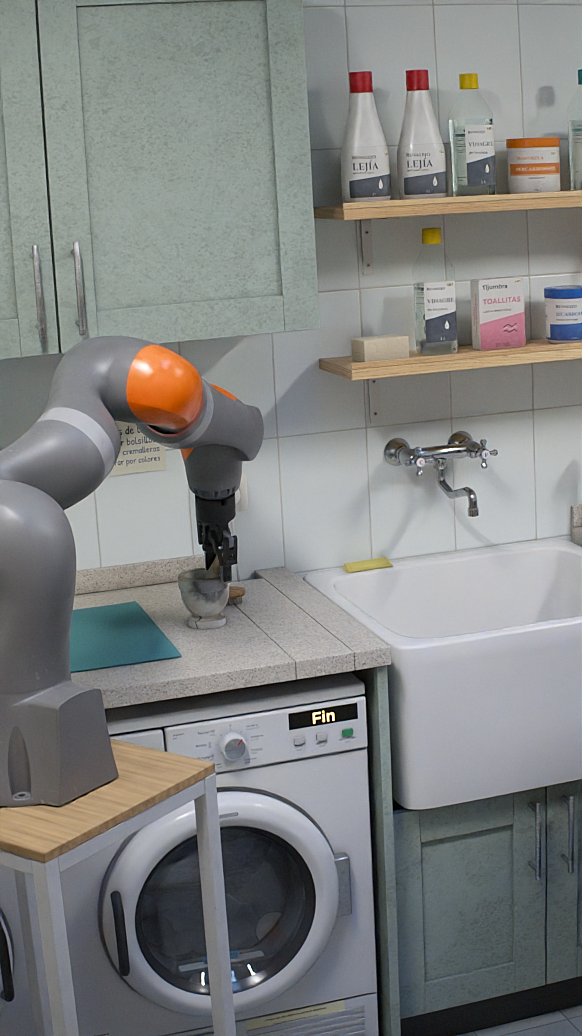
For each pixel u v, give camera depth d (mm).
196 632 3034
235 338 3345
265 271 3003
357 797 2966
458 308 3486
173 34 2859
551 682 3050
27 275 2859
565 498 3660
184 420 2573
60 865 2114
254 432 2879
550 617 3605
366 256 3389
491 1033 3257
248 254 2986
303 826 2896
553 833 3168
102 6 2809
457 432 3538
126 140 2873
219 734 2849
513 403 3572
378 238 3398
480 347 3400
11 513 2190
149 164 2895
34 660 2236
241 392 3372
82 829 2153
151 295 2945
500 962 3202
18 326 2873
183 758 2393
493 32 3384
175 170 2912
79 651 2939
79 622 3122
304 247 3008
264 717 2869
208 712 2836
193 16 2863
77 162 2845
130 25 2831
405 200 3178
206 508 2972
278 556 3471
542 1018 3300
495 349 3408
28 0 2758
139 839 2818
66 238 2867
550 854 3176
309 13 3253
